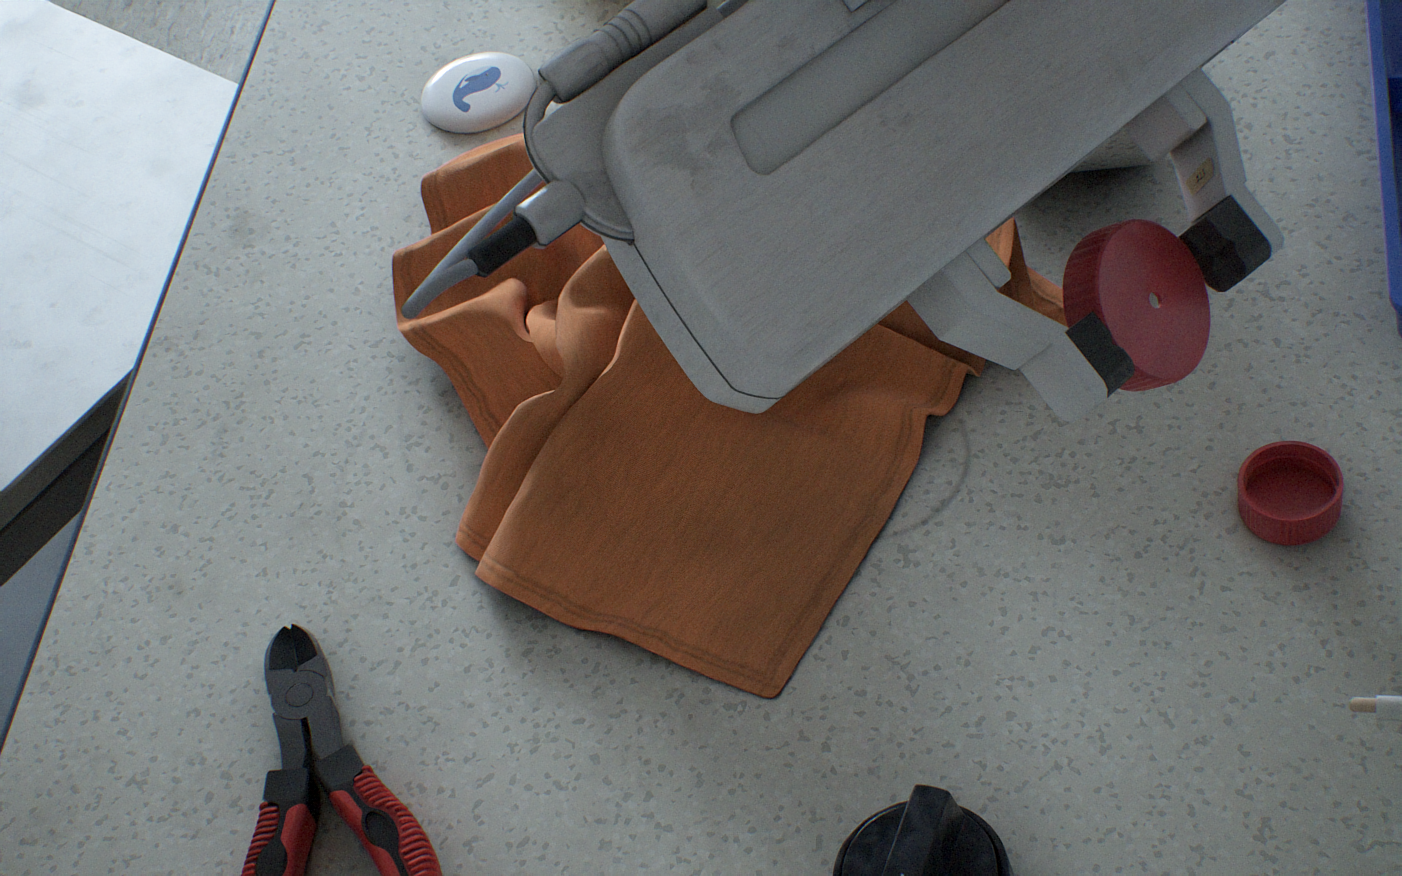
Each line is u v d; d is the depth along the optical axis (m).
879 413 0.777
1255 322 0.789
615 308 0.783
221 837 0.720
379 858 0.690
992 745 0.699
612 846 0.697
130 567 0.796
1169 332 0.589
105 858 0.722
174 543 0.800
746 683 0.726
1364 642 0.702
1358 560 0.721
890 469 0.770
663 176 0.535
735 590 0.748
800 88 0.555
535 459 0.769
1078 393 0.567
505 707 0.735
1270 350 0.780
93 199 1.113
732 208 0.538
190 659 0.767
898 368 0.793
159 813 0.730
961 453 0.772
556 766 0.718
